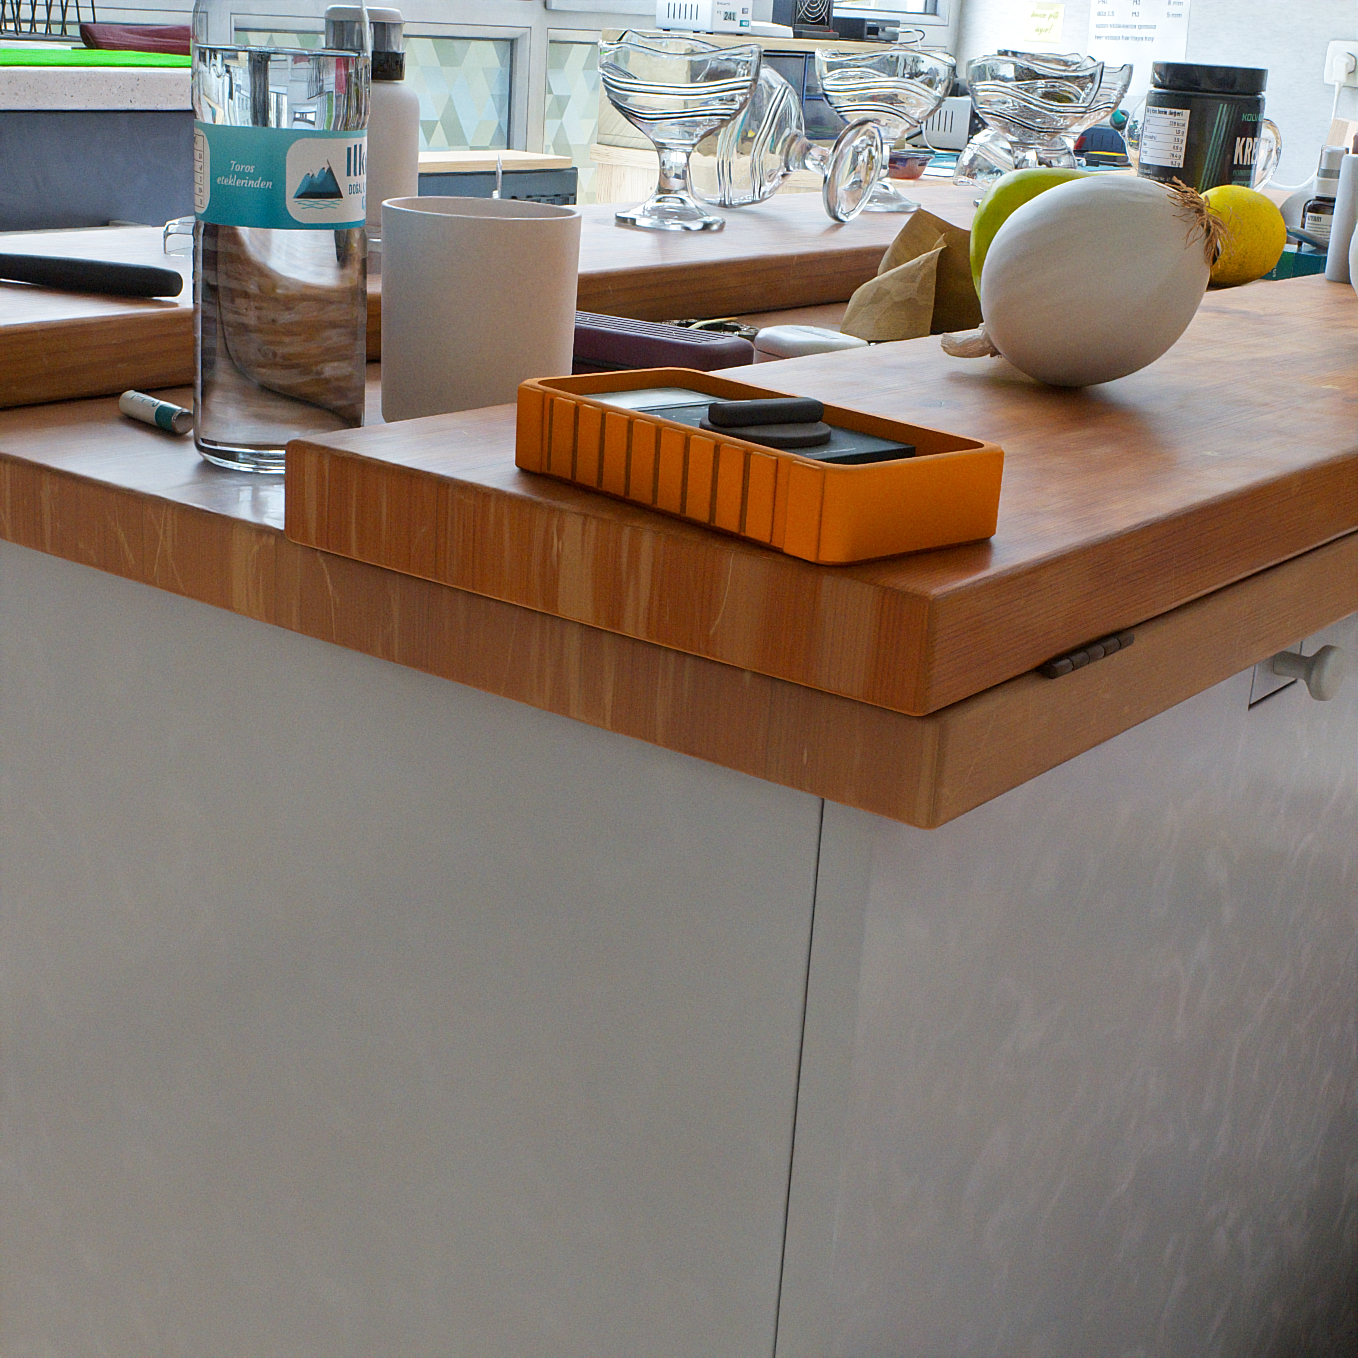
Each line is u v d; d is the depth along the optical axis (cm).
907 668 54.2
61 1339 90.6
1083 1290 81.5
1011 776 59.3
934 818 56.3
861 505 54.9
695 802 63.0
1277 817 87.1
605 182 346.9
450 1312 74.6
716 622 57.6
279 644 72.9
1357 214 128.2
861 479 54.6
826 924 61.0
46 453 78.2
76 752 81.2
